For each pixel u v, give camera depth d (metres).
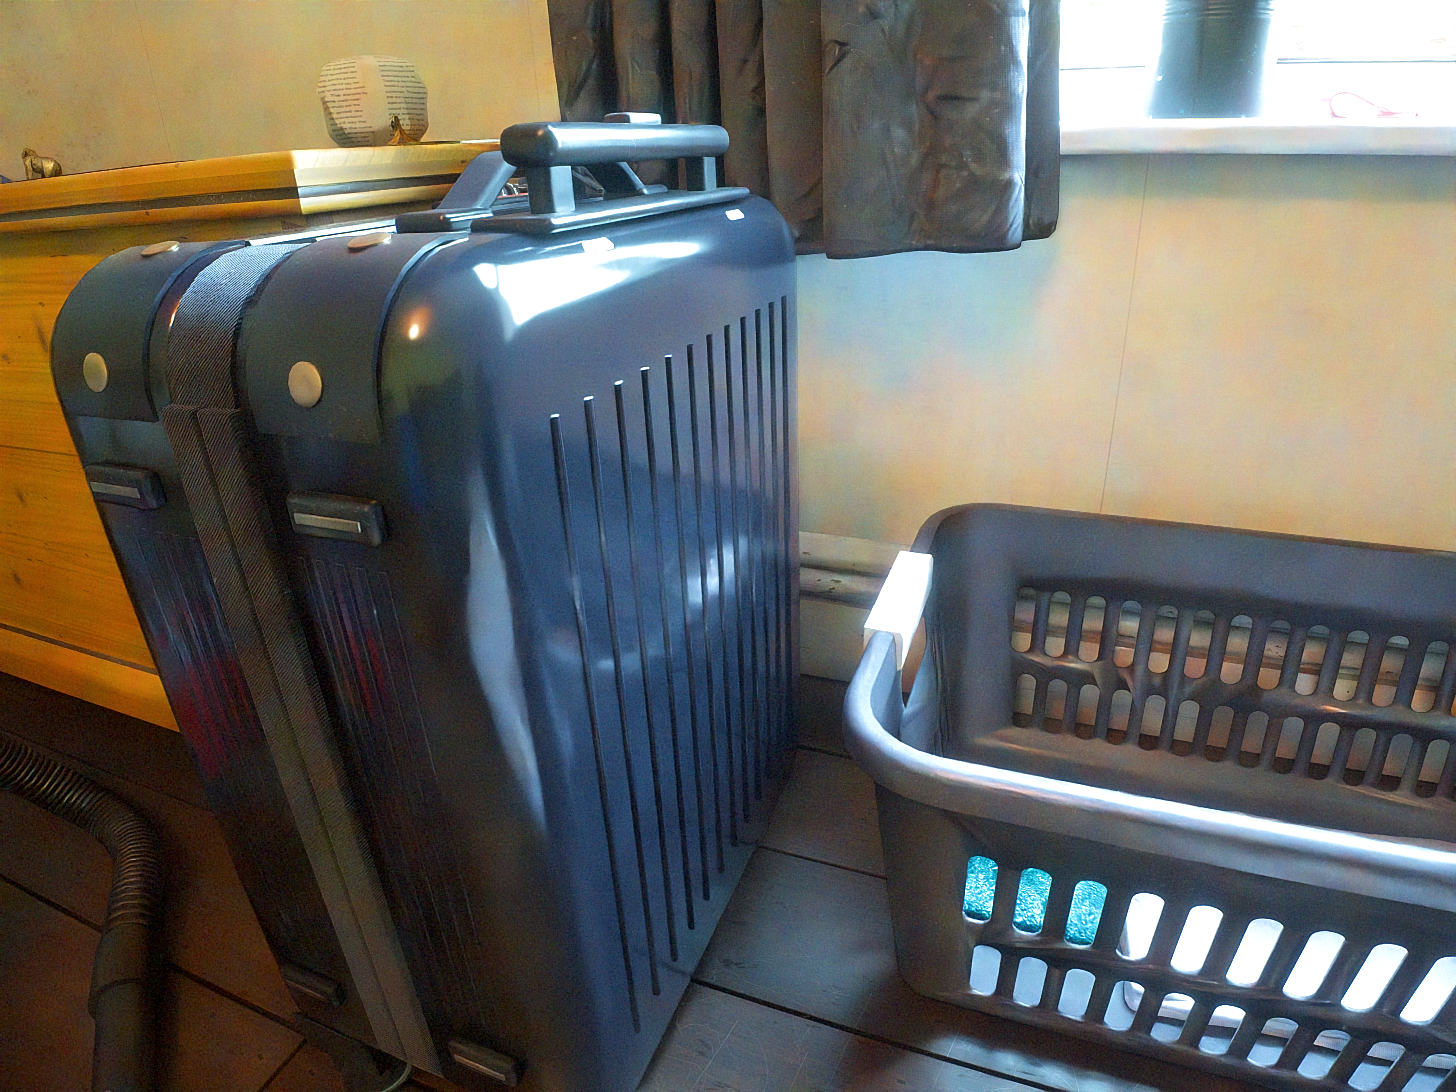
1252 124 0.583
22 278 0.610
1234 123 0.587
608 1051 0.414
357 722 0.335
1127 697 0.820
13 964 0.625
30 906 0.679
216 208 0.484
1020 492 0.801
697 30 0.628
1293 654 0.697
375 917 0.387
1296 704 0.706
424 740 0.321
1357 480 0.686
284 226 0.494
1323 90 0.703
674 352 0.389
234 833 0.417
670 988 0.483
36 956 0.632
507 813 0.330
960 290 0.747
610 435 0.343
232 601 0.327
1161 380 0.714
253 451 0.293
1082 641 0.815
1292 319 0.658
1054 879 0.469
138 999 0.560
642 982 0.443
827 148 0.595
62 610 0.788
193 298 0.295
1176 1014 0.545
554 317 0.296
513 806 0.328
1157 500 0.756
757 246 0.474
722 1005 0.588
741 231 0.454
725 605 0.488
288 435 0.281
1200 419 0.715
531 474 0.295
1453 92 0.667
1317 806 0.716
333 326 0.264
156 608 0.357
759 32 0.625
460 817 0.335
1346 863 0.376
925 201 0.636
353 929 0.400
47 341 0.629
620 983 0.416
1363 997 0.534
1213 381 0.699
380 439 0.265
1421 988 0.535
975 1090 0.522
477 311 0.266
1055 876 0.467
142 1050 0.529
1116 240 0.684
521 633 0.305
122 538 0.348
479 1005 0.392
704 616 0.464
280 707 0.344
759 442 0.514
